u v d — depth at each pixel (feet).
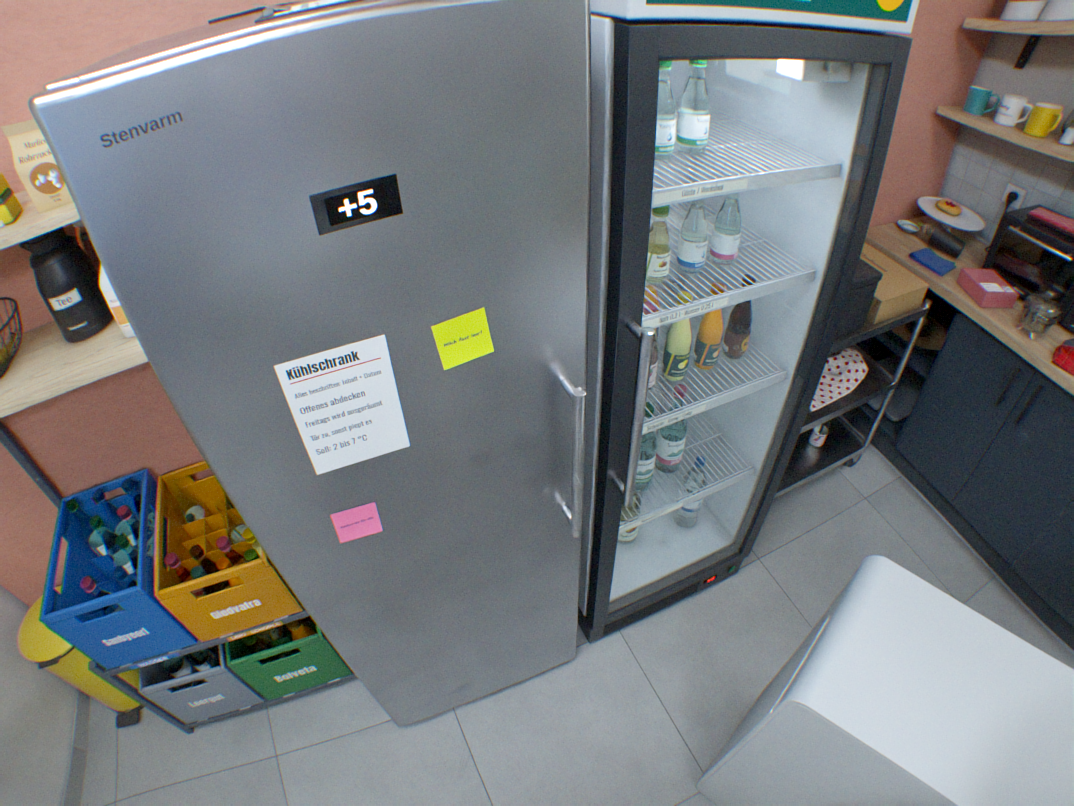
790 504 7.146
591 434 3.918
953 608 3.004
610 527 4.351
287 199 1.885
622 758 5.045
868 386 6.334
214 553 4.609
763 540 6.784
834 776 2.899
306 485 2.765
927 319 6.857
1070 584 4.840
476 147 2.053
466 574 3.844
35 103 1.309
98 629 3.702
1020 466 5.195
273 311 2.132
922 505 6.919
